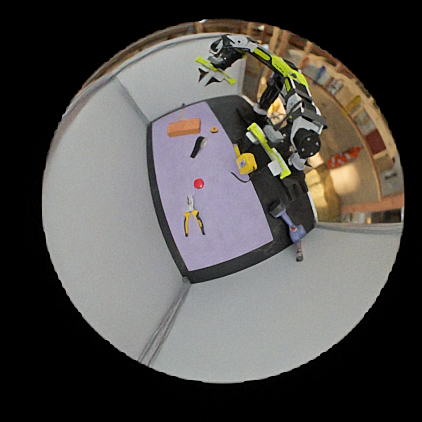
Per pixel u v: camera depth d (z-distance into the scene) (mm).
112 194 226
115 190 244
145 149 528
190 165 518
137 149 431
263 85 1138
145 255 294
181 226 483
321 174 1089
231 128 549
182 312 225
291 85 104
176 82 343
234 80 197
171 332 112
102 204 173
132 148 381
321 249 281
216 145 532
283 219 445
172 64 182
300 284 200
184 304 277
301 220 486
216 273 456
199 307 254
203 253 468
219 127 548
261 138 255
